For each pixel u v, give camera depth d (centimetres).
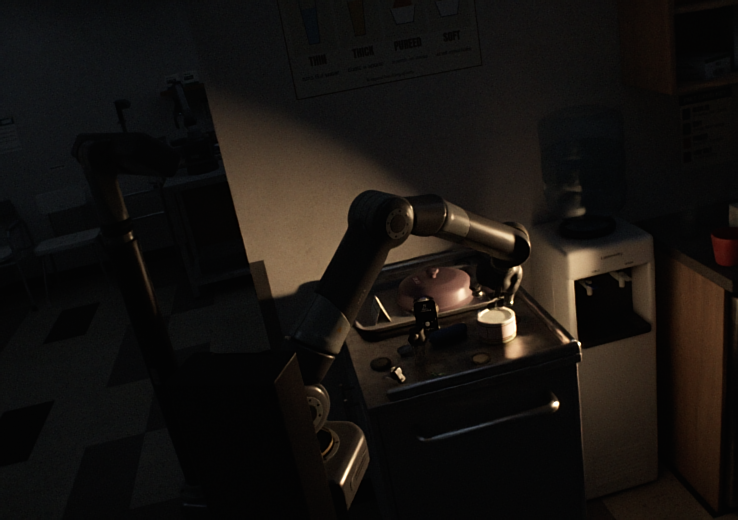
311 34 217.3
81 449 351.3
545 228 243.5
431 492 180.0
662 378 260.4
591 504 256.6
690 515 242.3
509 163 243.8
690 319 231.4
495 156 242.0
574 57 235.0
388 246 133.1
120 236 110.7
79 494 315.9
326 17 216.3
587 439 245.8
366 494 279.9
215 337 448.6
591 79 238.8
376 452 174.1
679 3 212.6
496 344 184.3
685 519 241.0
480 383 170.2
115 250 110.9
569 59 235.0
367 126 230.5
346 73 223.3
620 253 222.6
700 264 218.0
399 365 183.0
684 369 242.6
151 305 115.7
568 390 177.0
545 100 238.4
